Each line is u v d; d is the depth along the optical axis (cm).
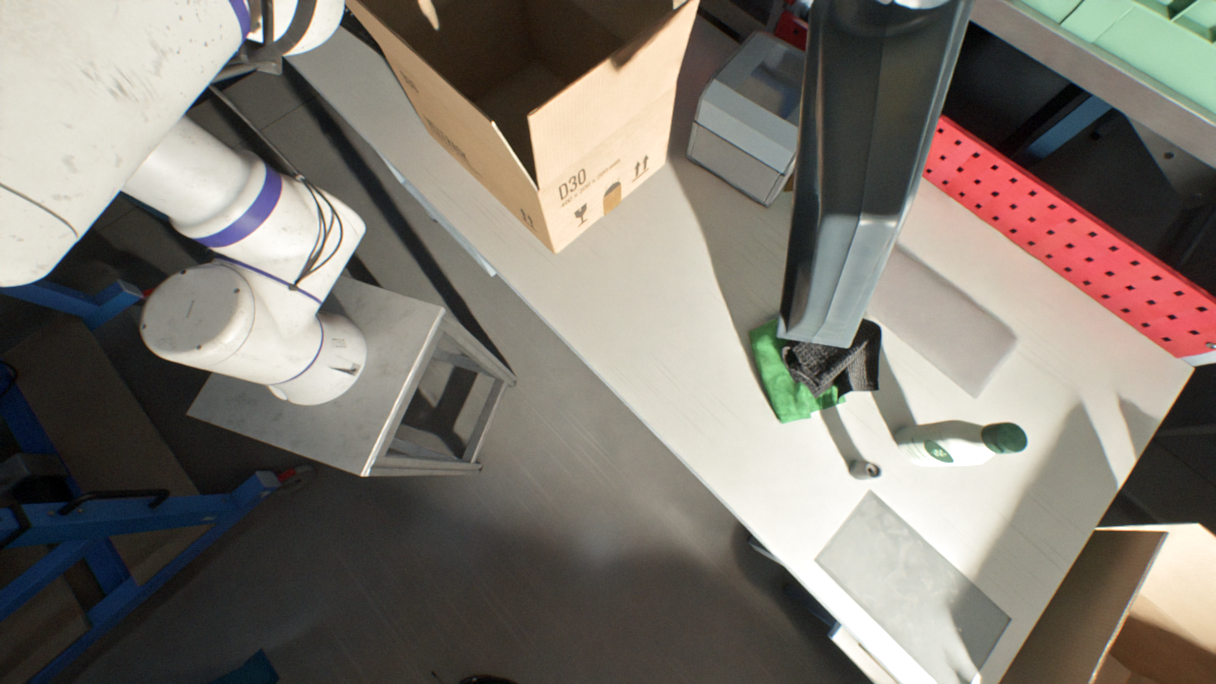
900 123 20.1
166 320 62.3
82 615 120.8
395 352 90.6
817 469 69.5
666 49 58.3
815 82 25.1
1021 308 78.4
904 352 75.7
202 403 86.9
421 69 55.9
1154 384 74.4
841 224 19.5
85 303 145.3
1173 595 73.0
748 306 78.0
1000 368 75.0
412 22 71.3
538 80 92.6
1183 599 72.2
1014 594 64.4
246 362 67.3
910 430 67.7
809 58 25.4
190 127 56.2
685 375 74.0
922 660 61.7
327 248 73.7
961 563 65.6
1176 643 79.8
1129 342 76.7
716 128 76.2
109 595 123.0
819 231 20.5
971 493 68.7
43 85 13.0
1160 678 91.9
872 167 19.6
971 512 67.8
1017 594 64.4
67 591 122.2
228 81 151.6
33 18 12.5
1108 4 55.0
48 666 117.7
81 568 143.5
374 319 92.7
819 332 34.3
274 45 17.6
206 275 64.5
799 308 32.1
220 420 86.0
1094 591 65.4
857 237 19.9
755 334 73.7
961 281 79.9
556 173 62.1
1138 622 83.5
